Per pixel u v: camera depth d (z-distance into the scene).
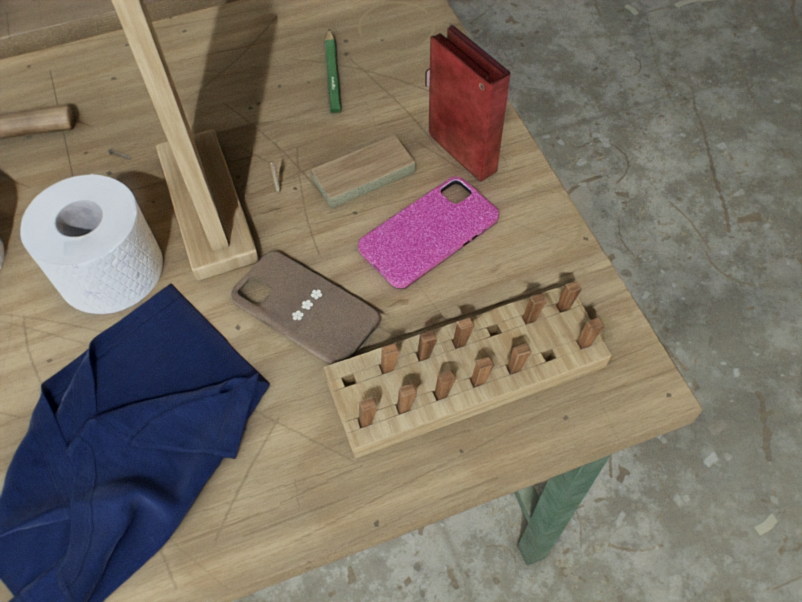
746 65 2.115
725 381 1.635
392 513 0.720
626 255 1.799
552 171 0.928
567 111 2.032
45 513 0.709
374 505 0.724
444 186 0.906
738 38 2.170
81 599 0.665
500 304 0.834
